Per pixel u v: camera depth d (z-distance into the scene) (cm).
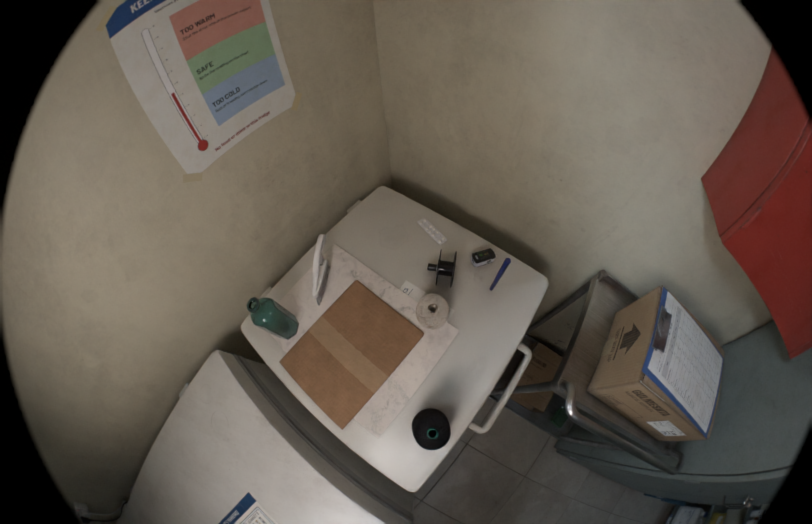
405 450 42.4
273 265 69.0
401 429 44.5
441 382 49.2
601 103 32.7
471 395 47.7
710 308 38.1
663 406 28.7
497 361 50.9
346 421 44.5
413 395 47.9
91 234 17.4
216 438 38.4
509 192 67.0
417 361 51.0
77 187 11.4
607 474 74.8
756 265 12.9
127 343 30.8
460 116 57.0
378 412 45.9
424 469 40.4
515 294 58.4
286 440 40.9
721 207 18.6
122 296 27.8
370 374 49.3
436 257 63.5
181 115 25.2
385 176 93.3
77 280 15.7
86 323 18.7
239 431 40.2
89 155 11.6
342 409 45.6
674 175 30.6
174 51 15.7
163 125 23.1
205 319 53.4
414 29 41.6
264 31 26.9
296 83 41.8
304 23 31.8
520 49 34.2
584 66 29.2
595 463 66.7
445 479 99.8
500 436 109.9
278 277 73.5
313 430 55.2
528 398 94.0
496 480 98.0
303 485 36.0
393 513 38.2
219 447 37.5
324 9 32.0
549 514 83.5
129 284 29.1
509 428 111.7
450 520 87.6
